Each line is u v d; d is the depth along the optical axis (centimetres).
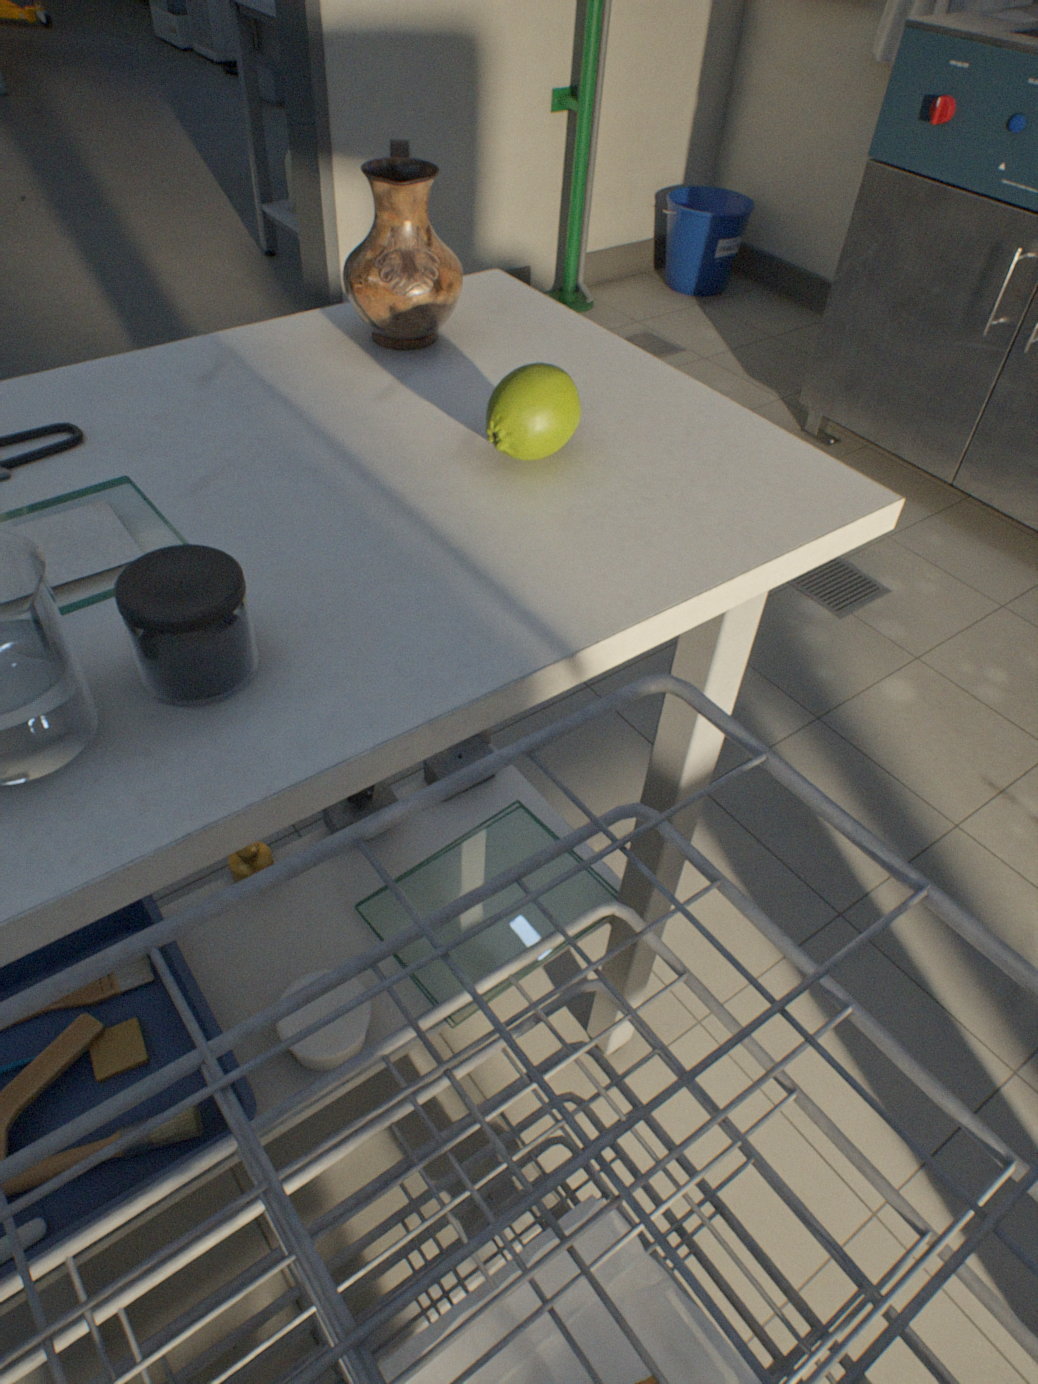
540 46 256.0
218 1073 26.5
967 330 197.3
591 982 56.8
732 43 293.2
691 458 66.4
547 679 50.7
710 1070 123.0
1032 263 182.0
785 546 59.2
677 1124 117.8
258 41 280.1
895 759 164.8
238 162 392.7
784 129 293.2
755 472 65.5
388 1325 89.7
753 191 310.9
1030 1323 104.0
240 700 47.2
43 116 427.5
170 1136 82.8
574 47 262.1
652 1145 115.8
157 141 408.6
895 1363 100.7
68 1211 80.1
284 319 79.9
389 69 235.7
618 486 63.3
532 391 60.5
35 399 68.1
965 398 203.4
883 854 33.0
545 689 51.2
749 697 174.4
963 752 166.8
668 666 179.4
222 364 73.4
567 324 81.9
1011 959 30.1
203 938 99.9
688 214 292.8
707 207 312.7
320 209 247.0
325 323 79.7
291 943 100.0
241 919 101.8
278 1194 24.4
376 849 109.3
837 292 218.4
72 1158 81.1
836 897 143.5
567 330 81.0
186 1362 97.7
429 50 238.8
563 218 294.3
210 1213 107.9
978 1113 120.5
